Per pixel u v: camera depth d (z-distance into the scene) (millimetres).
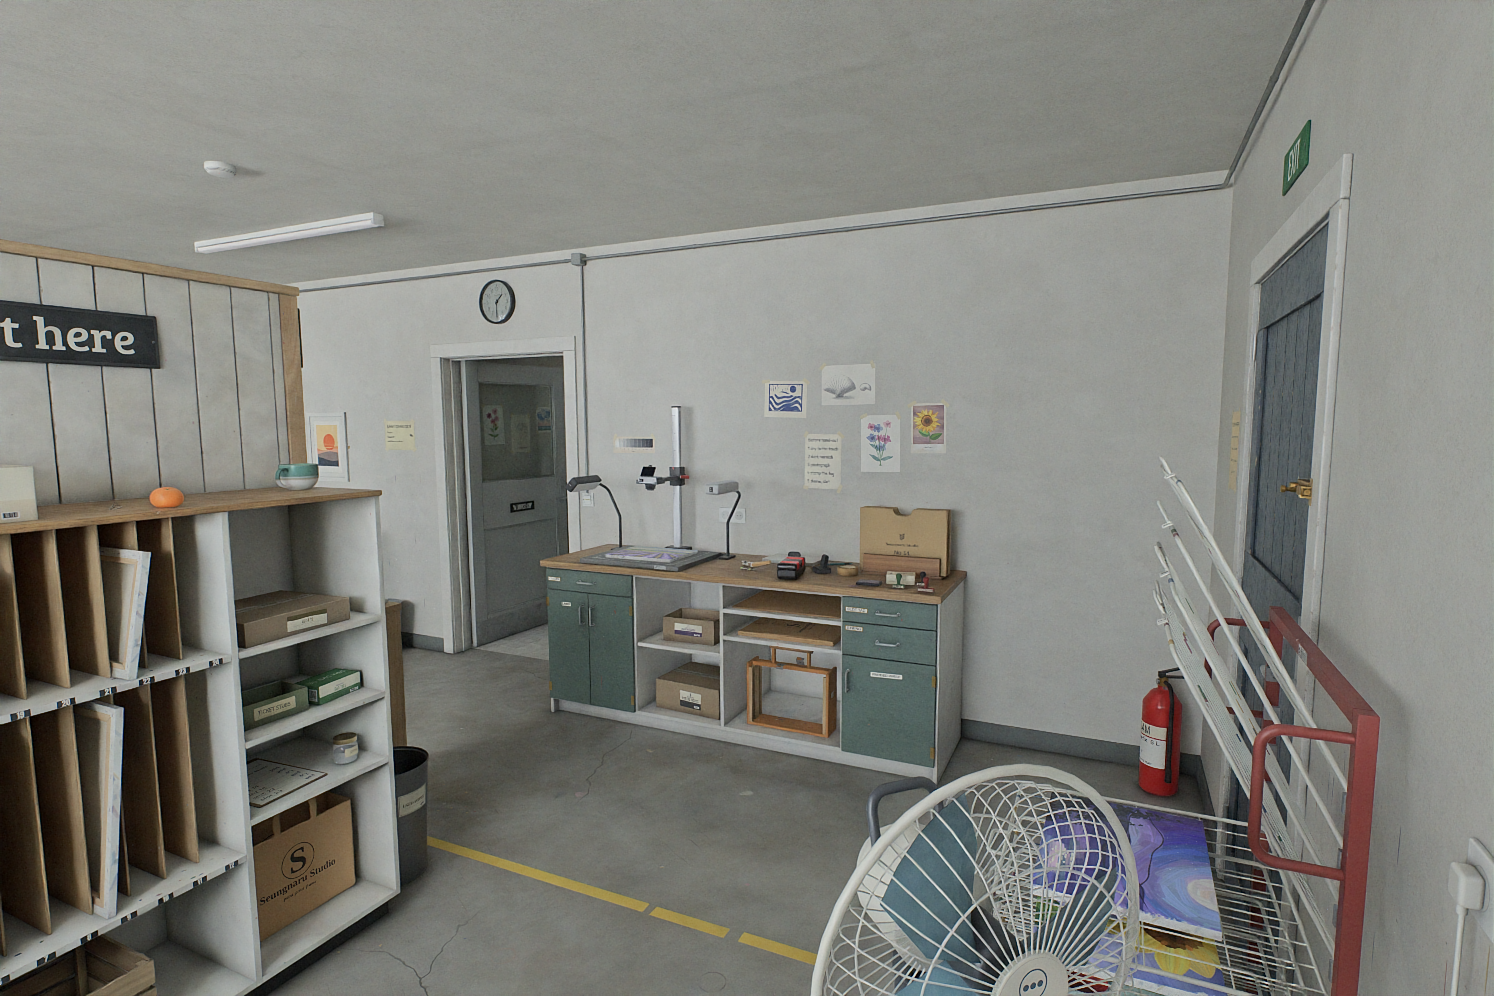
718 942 2452
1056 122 2776
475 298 5147
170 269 2270
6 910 1865
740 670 4089
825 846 3002
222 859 2092
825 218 4079
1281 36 2158
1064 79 2425
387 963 2363
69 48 2196
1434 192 1143
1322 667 1256
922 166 3250
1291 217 2028
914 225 3891
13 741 1767
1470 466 988
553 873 2831
